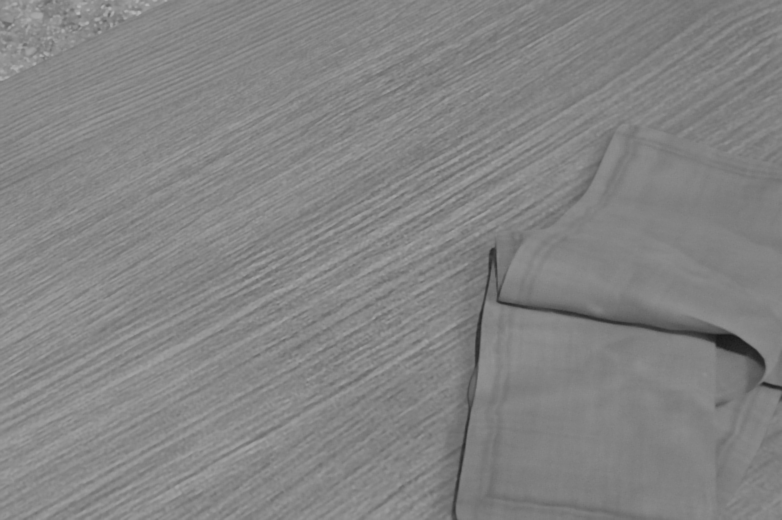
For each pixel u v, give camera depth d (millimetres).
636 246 329
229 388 352
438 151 405
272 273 380
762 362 298
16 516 334
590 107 408
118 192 418
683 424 295
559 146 397
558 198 382
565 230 342
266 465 332
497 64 431
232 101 442
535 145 400
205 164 421
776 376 307
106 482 337
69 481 339
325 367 351
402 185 397
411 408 337
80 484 338
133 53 472
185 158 425
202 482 332
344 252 381
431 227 382
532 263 322
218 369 358
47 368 369
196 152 426
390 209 391
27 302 390
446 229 381
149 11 490
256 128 429
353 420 337
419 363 347
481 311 356
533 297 323
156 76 460
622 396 306
